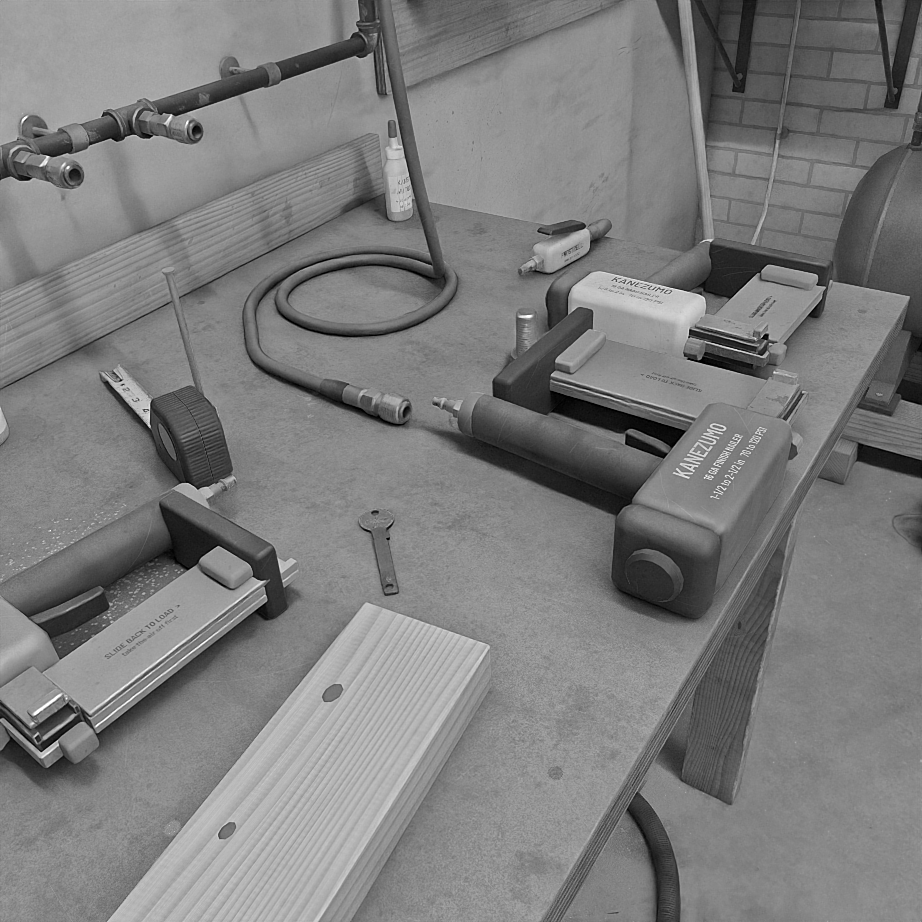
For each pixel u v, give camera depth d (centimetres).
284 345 94.7
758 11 223.2
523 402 76.1
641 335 86.4
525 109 165.2
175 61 101.0
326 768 48.0
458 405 75.8
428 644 54.7
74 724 52.0
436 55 135.9
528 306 99.2
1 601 56.8
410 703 51.2
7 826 50.3
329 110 123.4
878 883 133.8
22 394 89.1
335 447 78.9
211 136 108.2
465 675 52.6
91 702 52.2
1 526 72.2
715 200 254.5
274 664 59.0
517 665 57.9
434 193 149.5
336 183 121.8
